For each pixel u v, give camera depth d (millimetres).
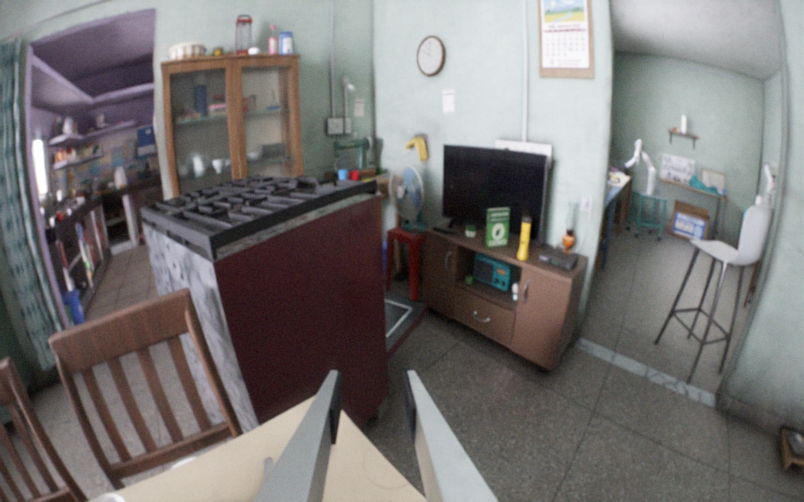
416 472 1065
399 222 2634
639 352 1535
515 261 1487
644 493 765
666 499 694
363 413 1156
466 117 1959
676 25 2122
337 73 2316
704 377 1179
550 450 1084
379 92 2554
